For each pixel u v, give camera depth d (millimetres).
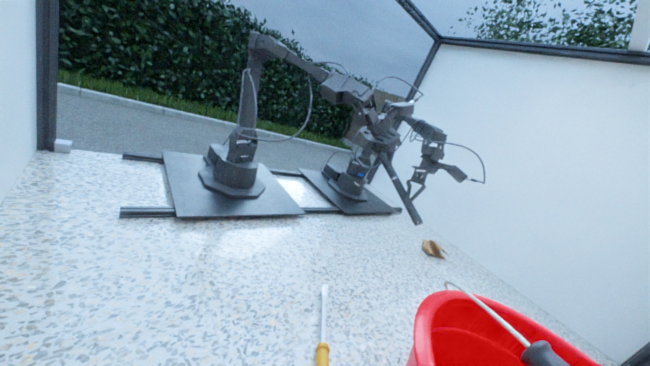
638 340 724
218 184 733
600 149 811
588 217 819
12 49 422
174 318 379
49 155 612
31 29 496
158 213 559
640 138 751
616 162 783
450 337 313
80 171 602
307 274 581
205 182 714
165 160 759
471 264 1006
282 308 469
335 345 442
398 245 906
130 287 395
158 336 349
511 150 992
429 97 1273
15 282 341
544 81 932
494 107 1049
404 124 1372
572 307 830
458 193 1130
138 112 3311
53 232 430
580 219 832
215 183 731
